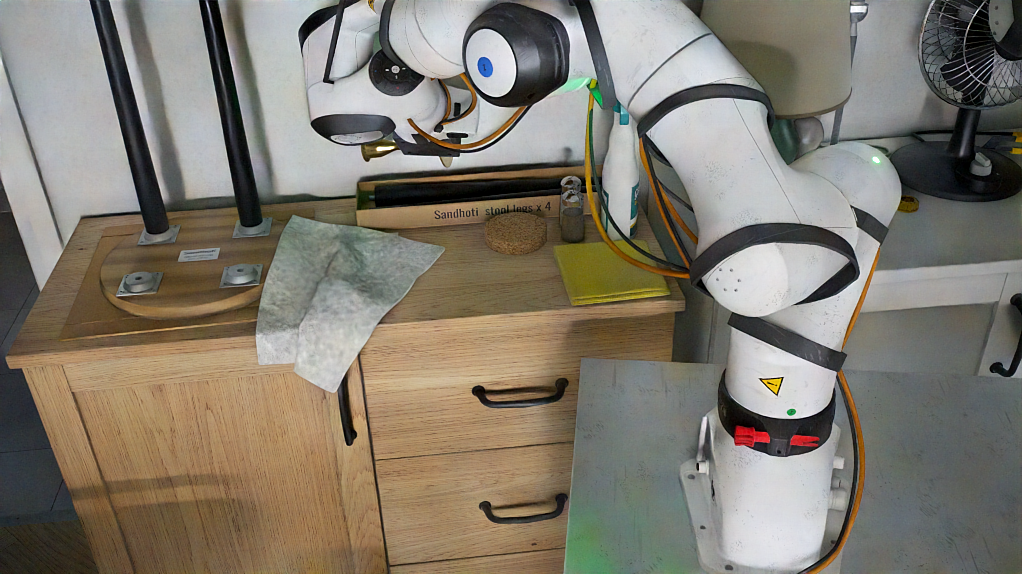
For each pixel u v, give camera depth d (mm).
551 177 1700
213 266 1470
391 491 1564
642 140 917
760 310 849
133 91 1429
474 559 1670
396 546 1633
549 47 943
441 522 1614
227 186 1689
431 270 1495
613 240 1541
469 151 1175
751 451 993
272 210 1677
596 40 924
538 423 1520
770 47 1352
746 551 983
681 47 900
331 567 1655
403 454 1525
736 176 863
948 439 1150
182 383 1416
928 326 1470
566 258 1490
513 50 943
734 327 980
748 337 962
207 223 1586
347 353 1370
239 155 1481
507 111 1669
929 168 1589
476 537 1642
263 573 1645
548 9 962
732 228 836
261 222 1557
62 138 1611
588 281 1434
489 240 1536
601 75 929
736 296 846
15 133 1584
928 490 1081
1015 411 1188
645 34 906
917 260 1401
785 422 975
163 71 1569
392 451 1519
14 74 1546
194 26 1535
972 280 1421
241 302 1406
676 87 897
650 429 1180
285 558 1632
